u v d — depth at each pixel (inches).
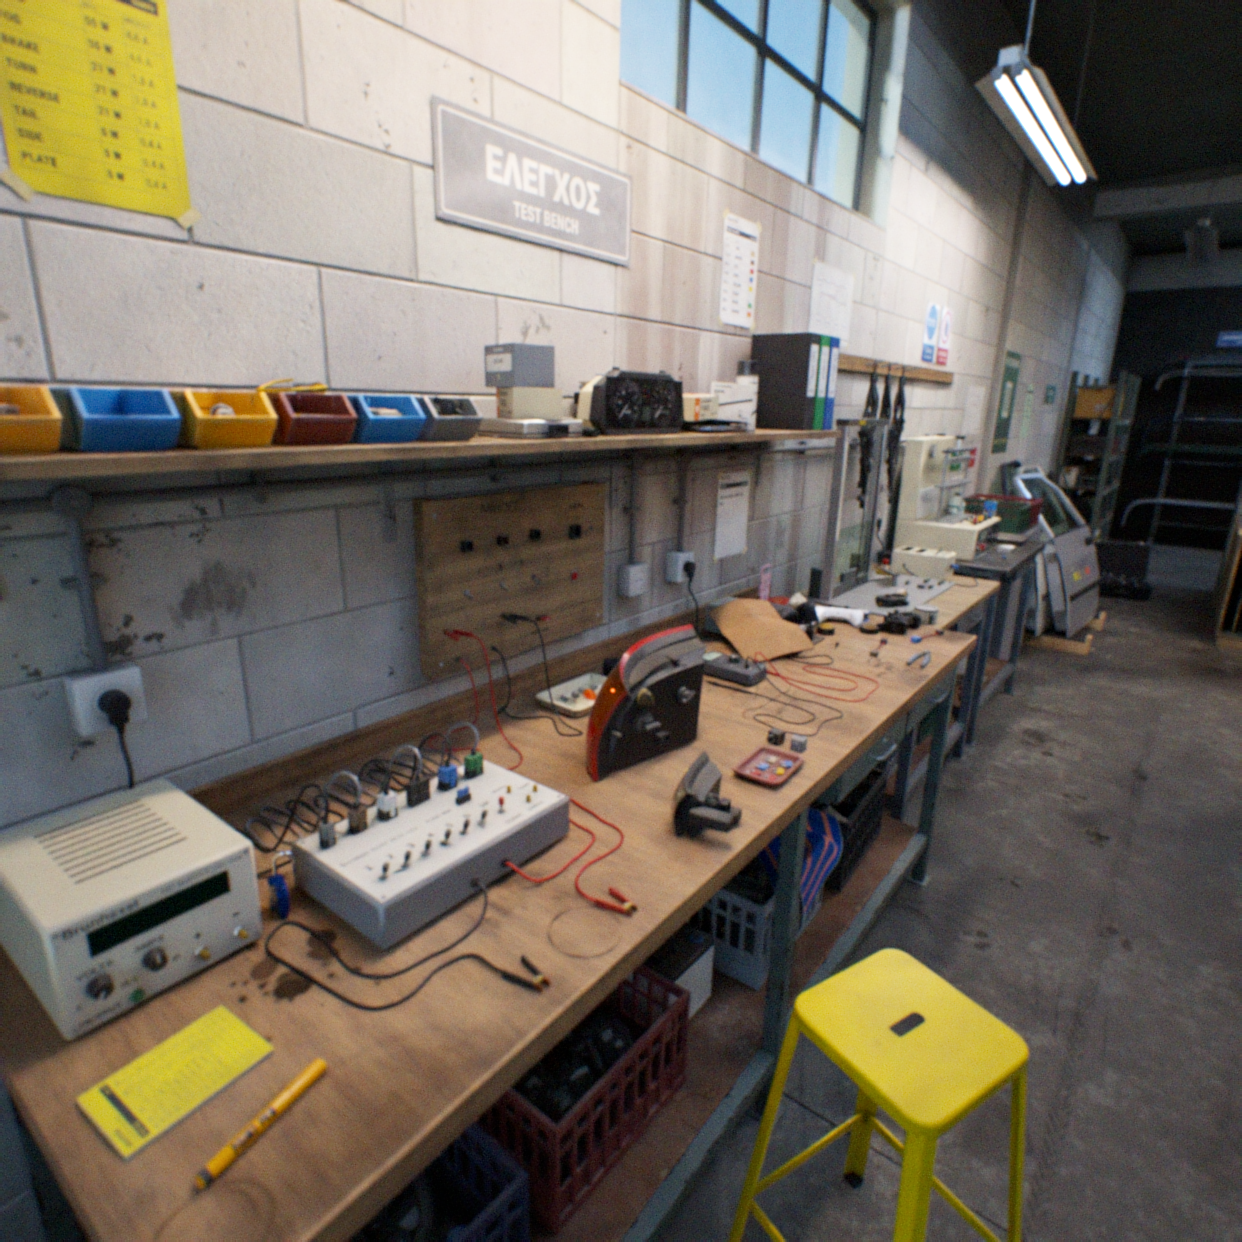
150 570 44.28
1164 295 362.63
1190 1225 59.88
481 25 55.13
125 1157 27.25
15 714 40.30
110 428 34.47
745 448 98.05
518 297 62.81
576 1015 35.62
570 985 36.06
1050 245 219.34
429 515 57.19
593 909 41.50
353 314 51.36
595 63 64.71
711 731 64.49
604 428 64.62
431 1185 49.75
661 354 79.88
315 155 47.37
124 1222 25.32
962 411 177.48
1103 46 162.99
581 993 35.65
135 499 41.90
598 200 67.79
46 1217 44.13
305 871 41.24
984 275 170.57
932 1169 40.78
